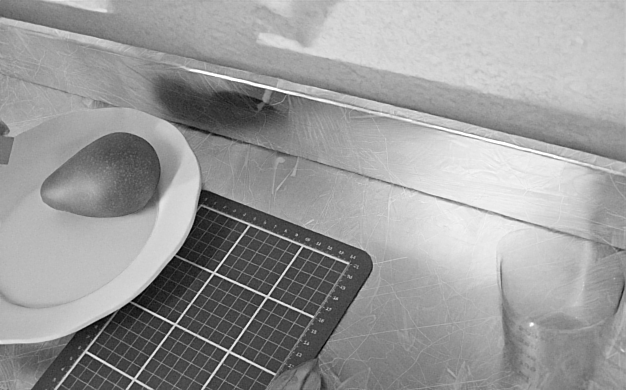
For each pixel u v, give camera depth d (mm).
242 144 672
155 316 574
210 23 643
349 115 569
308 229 597
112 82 705
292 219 609
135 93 700
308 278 569
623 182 481
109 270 598
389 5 529
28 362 572
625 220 507
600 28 457
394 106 552
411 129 547
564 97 514
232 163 660
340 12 558
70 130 684
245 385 523
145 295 588
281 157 653
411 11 523
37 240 633
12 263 624
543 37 484
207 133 690
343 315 545
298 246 589
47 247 626
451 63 543
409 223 585
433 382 501
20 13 786
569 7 457
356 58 588
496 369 497
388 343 525
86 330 578
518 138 511
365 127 571
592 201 510
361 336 532
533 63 505
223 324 558
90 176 590
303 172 638
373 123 563
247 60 658
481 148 525
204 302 573
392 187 610
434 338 520
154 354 553
